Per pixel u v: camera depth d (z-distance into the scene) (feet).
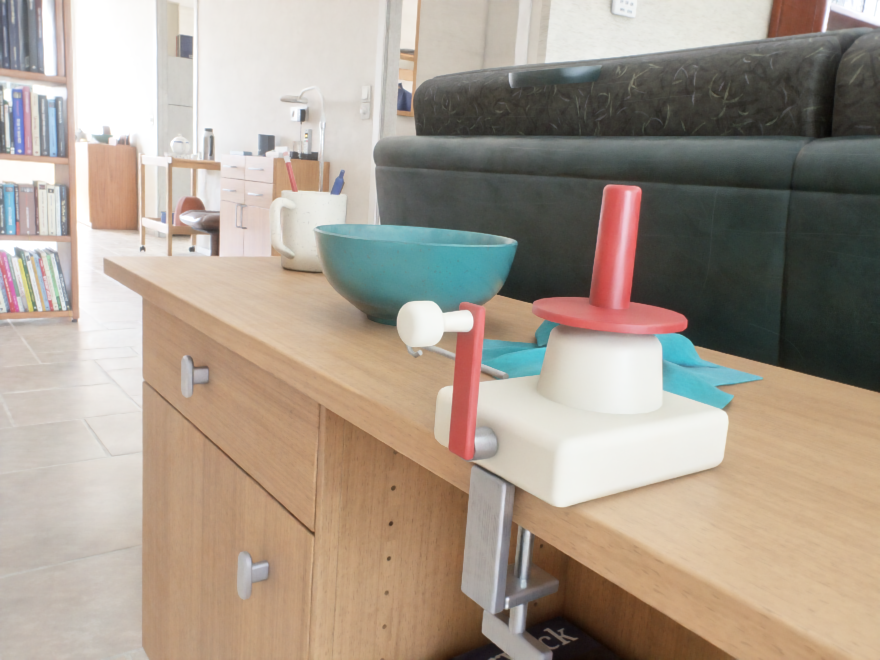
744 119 2.434
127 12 24.497
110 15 26.176
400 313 0.983
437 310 0.974
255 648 2.404
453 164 3.294
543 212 2.900
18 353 9.265
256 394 2.285
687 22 10.925
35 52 10.174
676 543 0.945
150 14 22.577
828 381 1.863
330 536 2.019
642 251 2.554
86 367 8.873
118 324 11.192
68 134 10.540
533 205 2.936
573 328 1.175
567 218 2.803
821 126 2.283
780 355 2.246
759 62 2.369
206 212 17.294
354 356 1.765
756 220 2.192
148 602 3.424
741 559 0.917
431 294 2.000
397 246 1.937
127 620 4.151
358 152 13.399
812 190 2.054
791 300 2.166
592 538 1.002
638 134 2.788
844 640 0.766
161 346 3.049
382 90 12.639
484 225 3.217
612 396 1.123
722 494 1.111
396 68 12.689
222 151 18.633
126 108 25.323
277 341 1.858
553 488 1.001
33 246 19.068
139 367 9.031
